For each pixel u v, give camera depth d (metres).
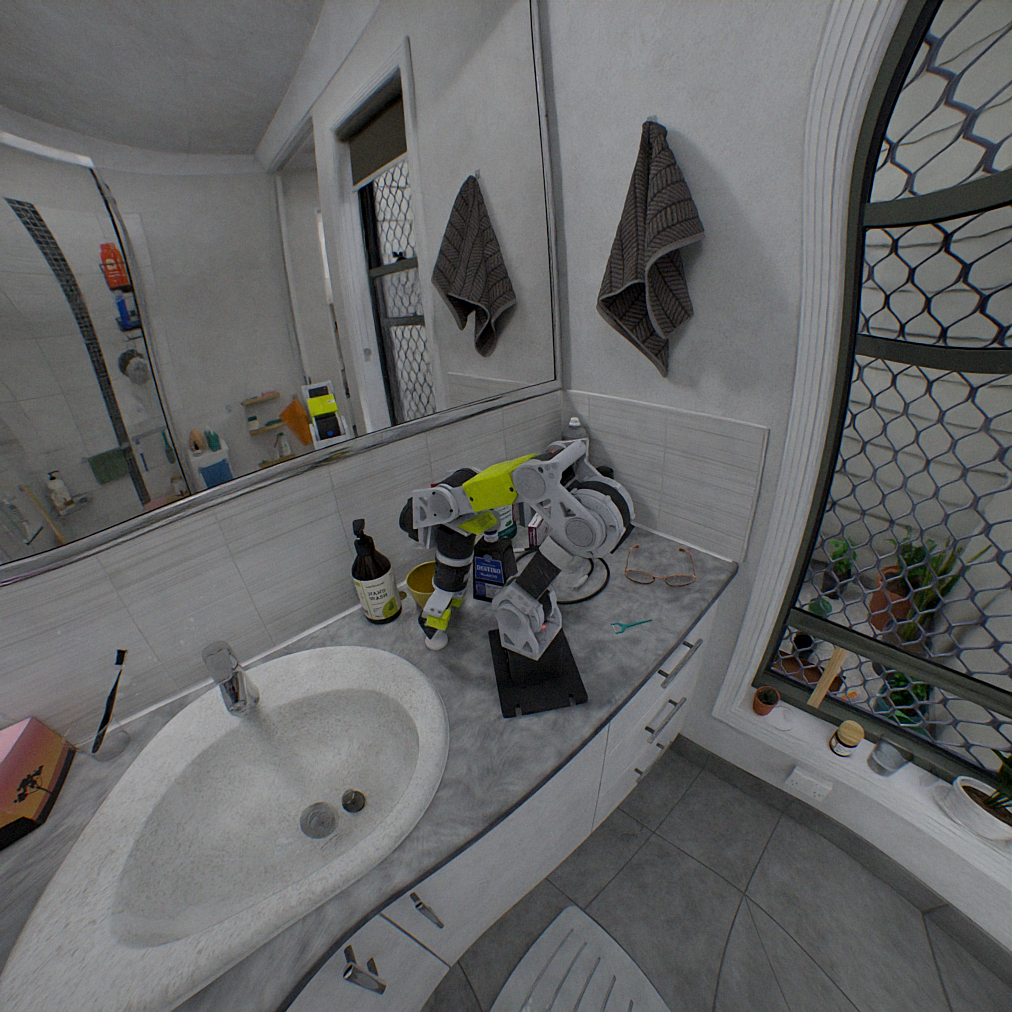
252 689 0.579
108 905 0.328
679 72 0.551
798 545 0.791
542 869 0.750
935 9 0.438
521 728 0.557
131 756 0.471
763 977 0.649
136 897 0.345
